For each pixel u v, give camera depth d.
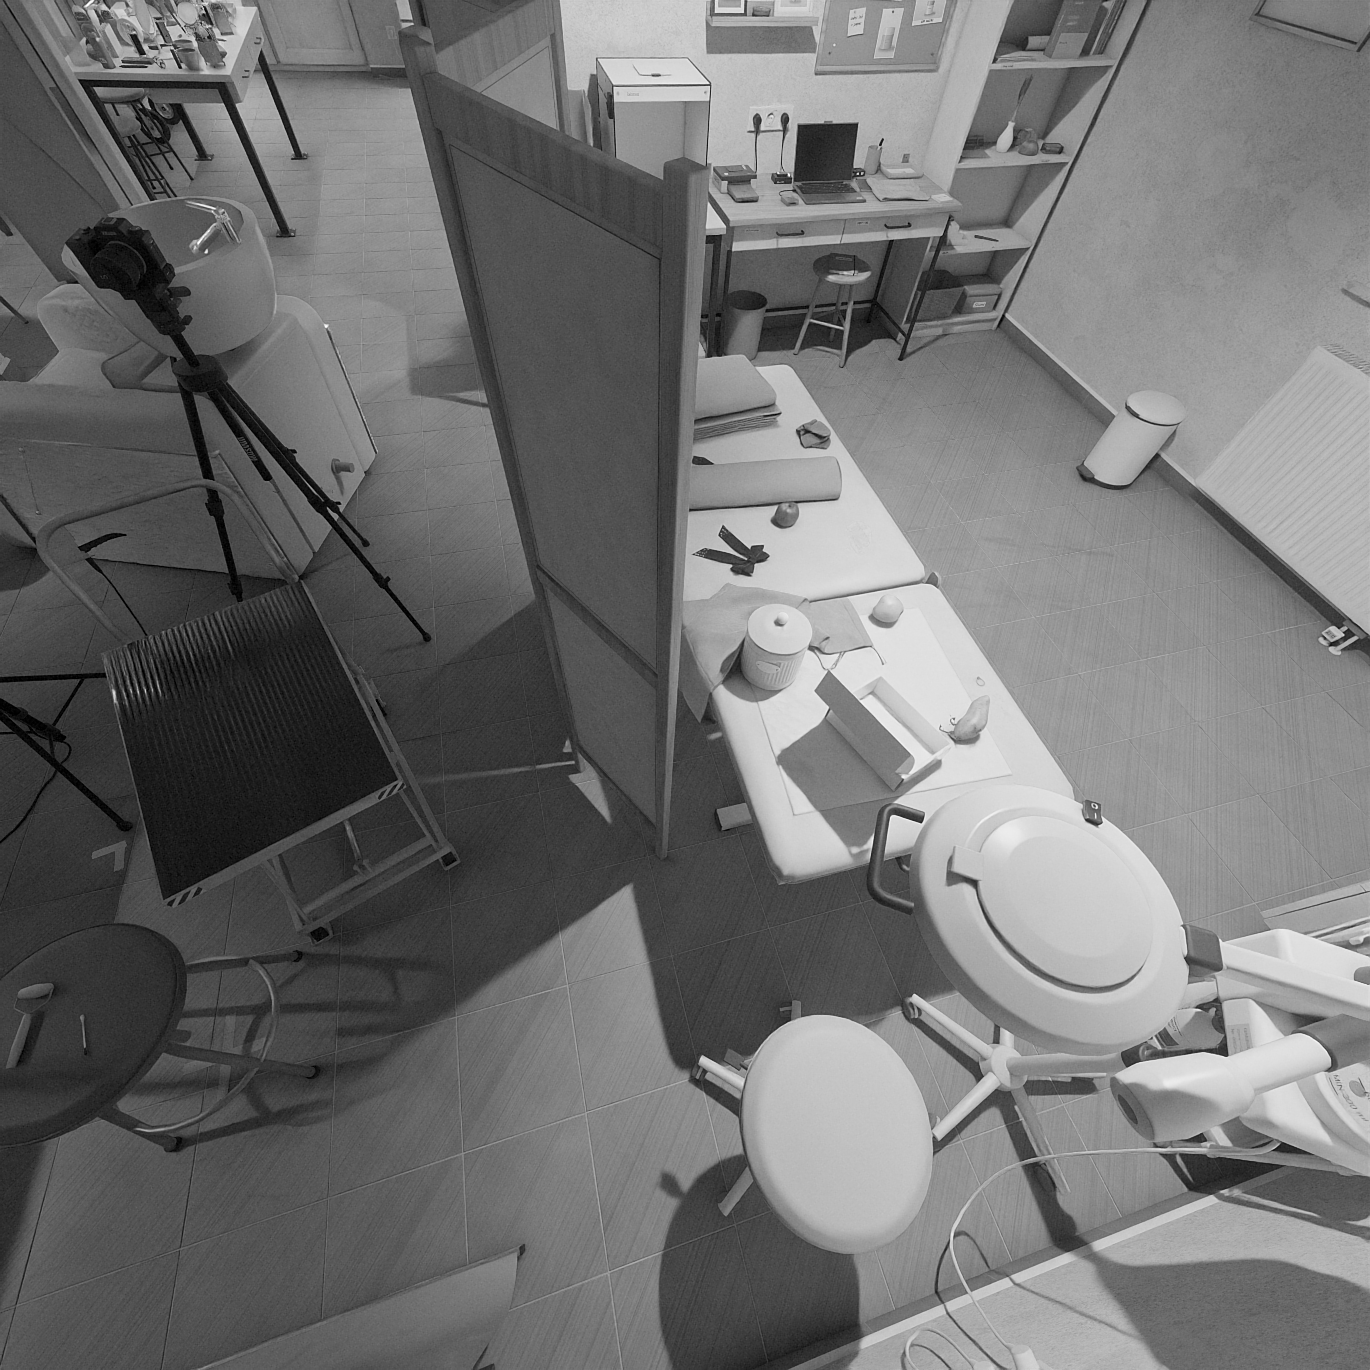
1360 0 2.152
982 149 3.173
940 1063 1.608
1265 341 2.569
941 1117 1.543
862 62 2.851
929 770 1.297
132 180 3.204
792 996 1.679
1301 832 2.025
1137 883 0.520
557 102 0.980
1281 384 2.543
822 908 1.814
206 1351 1.273
